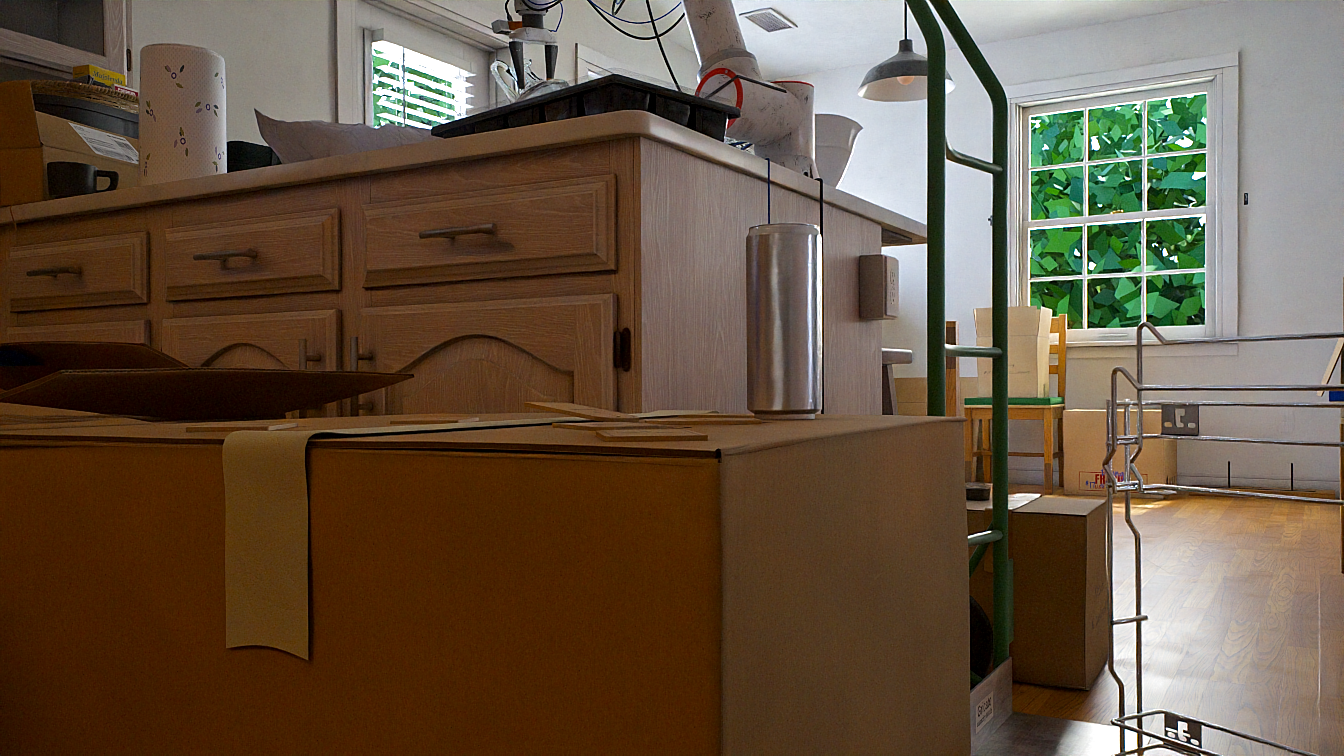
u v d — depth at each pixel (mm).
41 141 2138
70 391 1131
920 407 6206
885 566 672
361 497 538
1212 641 2321
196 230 1892
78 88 2563
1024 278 6008
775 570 511
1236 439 1339
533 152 1530
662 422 724
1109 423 1396
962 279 6127
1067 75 5836
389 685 532
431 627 521
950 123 6158
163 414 1376
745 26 5733
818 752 556
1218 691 1946
